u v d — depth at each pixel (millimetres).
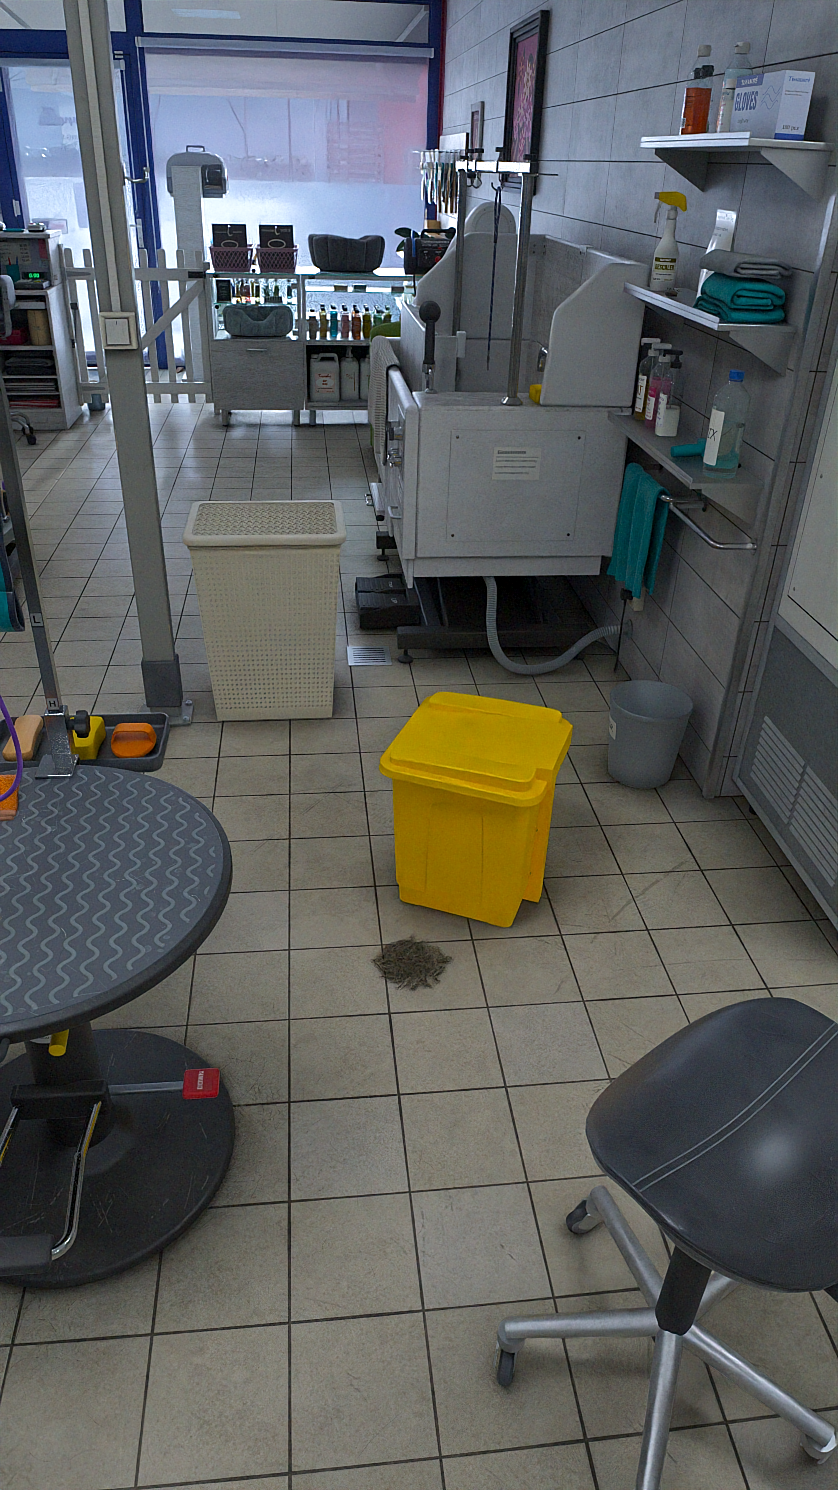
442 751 2061
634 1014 2005
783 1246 1019
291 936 2174
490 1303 1483
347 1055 1891
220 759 2794
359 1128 1749
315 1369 1391
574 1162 1701
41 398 5970
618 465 3036
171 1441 1303
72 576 3946
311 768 2768
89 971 1208
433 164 6170
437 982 2067
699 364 2631
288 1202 1619
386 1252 1549
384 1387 1373
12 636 3449
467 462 2975
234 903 2263
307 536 2664
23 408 5934
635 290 2580
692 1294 1266
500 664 3373
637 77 3001
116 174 2211
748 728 2546
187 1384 1367
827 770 2163
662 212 2848
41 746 1765
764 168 2211
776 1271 1003
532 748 2070
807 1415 1256
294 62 7811
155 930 1276
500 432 2938
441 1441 1315
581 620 3718
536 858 2228
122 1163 1621
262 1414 1337
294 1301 1476
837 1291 1050
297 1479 1269
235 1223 1583
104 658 3321
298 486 5097
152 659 2870
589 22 3458
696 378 2655
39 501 4770
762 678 2463
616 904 2302
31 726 1747
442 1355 1414
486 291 3892
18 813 1488
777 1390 1277
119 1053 1833
